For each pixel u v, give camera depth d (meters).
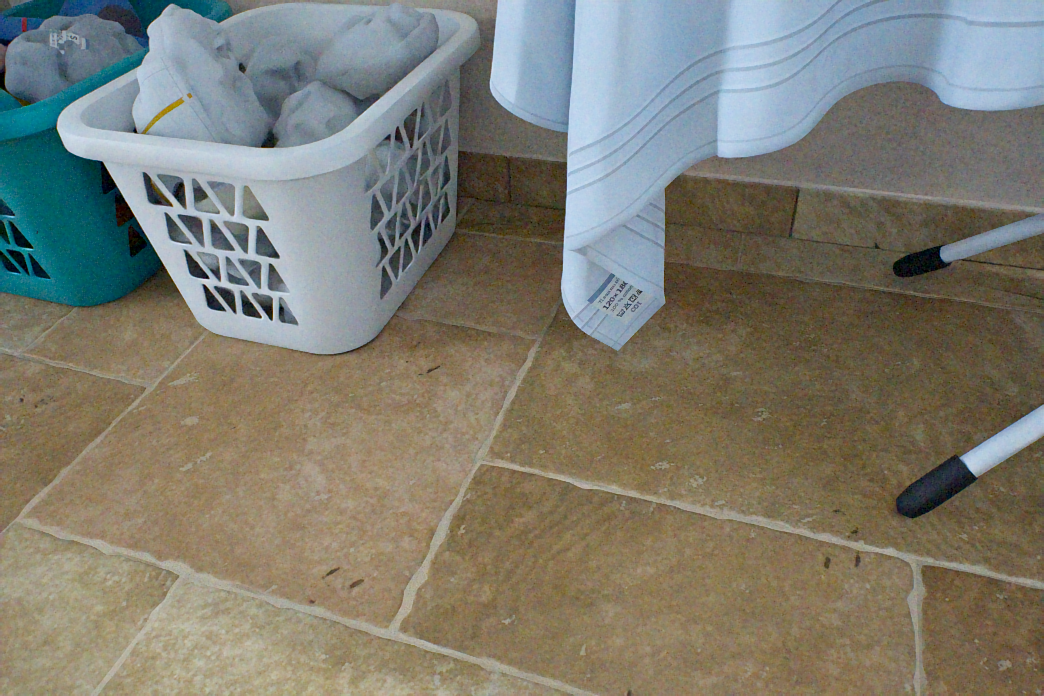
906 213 1.036
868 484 0.772
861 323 0.962
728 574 0.704
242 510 0.790
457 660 0.655
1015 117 0.935
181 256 0.917
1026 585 0.681
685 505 0.766
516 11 0.660
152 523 0.783
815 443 0.817
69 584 0.733
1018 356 0.902
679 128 0.630
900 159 1.008
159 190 0.904
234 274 0.923
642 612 0.680
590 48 0.571
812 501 0.760
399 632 0.679
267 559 0.743
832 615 0.668
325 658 0.663
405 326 1.007
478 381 0.919
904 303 0.987
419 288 1.070
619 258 0.729
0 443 0.883
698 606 0.681
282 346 0.980
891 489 0.766
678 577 0.704
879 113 0.983
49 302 1.092
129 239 1.149
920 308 0.978
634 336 0.966
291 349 0.984
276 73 1.063
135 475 0.834
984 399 0.852
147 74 0.808
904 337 0.938
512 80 0.695
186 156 0.767
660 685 0.629
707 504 0.764
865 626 0.658
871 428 0.829
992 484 0.764
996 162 0.973
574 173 0.634
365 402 0.902
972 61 0.455
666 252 1.104
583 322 0.809
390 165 0.900
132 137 0.789
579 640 0.663
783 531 0.736
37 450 0.871
